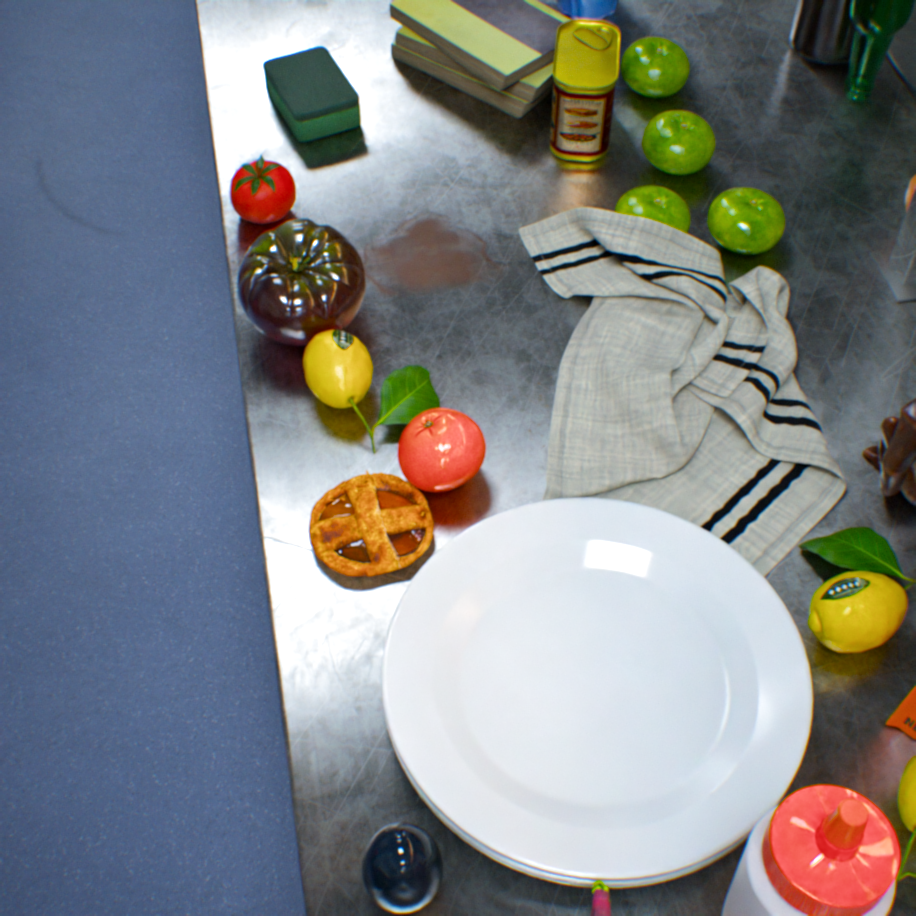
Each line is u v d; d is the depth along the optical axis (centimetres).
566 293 107.3
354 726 83.7
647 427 96.9
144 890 168.2
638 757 79.8
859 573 85.4
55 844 172.1
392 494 94.1
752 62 128.1
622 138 120.8
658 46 122.6
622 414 98.5
